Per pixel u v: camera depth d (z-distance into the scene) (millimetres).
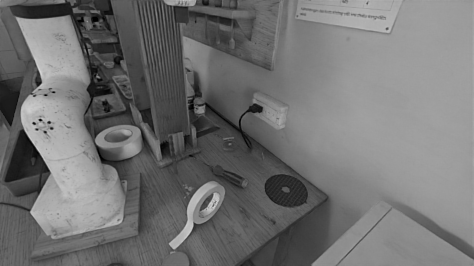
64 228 427
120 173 610
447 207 374
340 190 547
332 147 530
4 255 413
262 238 469
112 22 1829
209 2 669
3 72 2465
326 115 518
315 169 595
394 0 350
